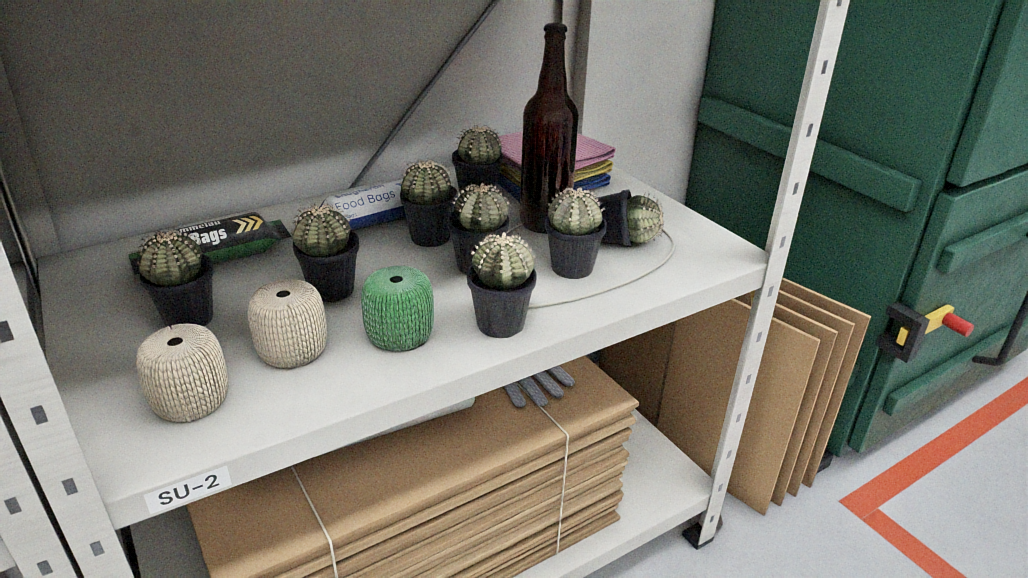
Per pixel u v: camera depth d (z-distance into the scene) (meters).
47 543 0.568
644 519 1.121
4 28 0.801
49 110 0.864
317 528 0.801
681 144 1.481
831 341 1.117
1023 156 1.132
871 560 1.211
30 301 0.850
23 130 0.845
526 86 1.217
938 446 1.446
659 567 1.197
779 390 1.172
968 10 0.969
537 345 0.783
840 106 1.181
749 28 1.297
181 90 0.935
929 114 1.056
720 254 0.961
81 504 0.569
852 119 1.168
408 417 0.723
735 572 1.190
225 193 1.030
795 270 1.351
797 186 0.886
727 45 1.351
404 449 0.909
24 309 0.478
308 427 0.668
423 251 0.950
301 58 0.999
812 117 0.839
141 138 0.936
